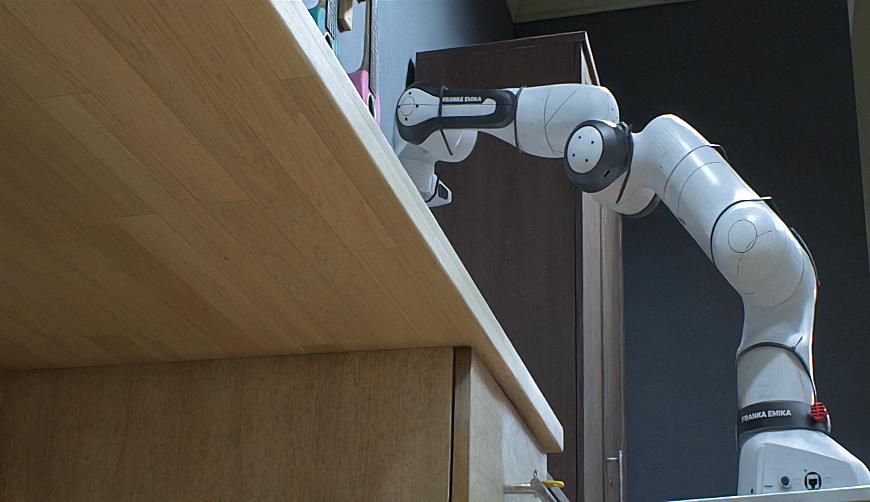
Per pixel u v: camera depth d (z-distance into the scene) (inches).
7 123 30.63
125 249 37.88
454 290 39.99
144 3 25.55
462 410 44.32
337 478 44.80
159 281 40.28
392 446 44.57
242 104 29.28
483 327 43.48
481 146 121.08
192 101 29.25
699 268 164.70
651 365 162.53
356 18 109.61
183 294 41.31
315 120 29.87
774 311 70.36
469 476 43.53
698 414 158.82
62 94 29.18
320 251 37.41
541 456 57.59
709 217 71.05
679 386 160.63
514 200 118.29
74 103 29.56
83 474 47.84
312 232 36.11
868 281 157.84
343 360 46.17
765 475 64.96
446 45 142.21
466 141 88.03
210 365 47.71
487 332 44.05
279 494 45.26
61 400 49.15
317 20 90.16
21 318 44.23
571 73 120.71
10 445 49.18
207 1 25.39
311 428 45.70
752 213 67.34
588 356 116.94
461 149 88.13
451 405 44.47
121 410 48.23
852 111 165.31
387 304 41.42
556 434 57.53
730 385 158.79
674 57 175.18
